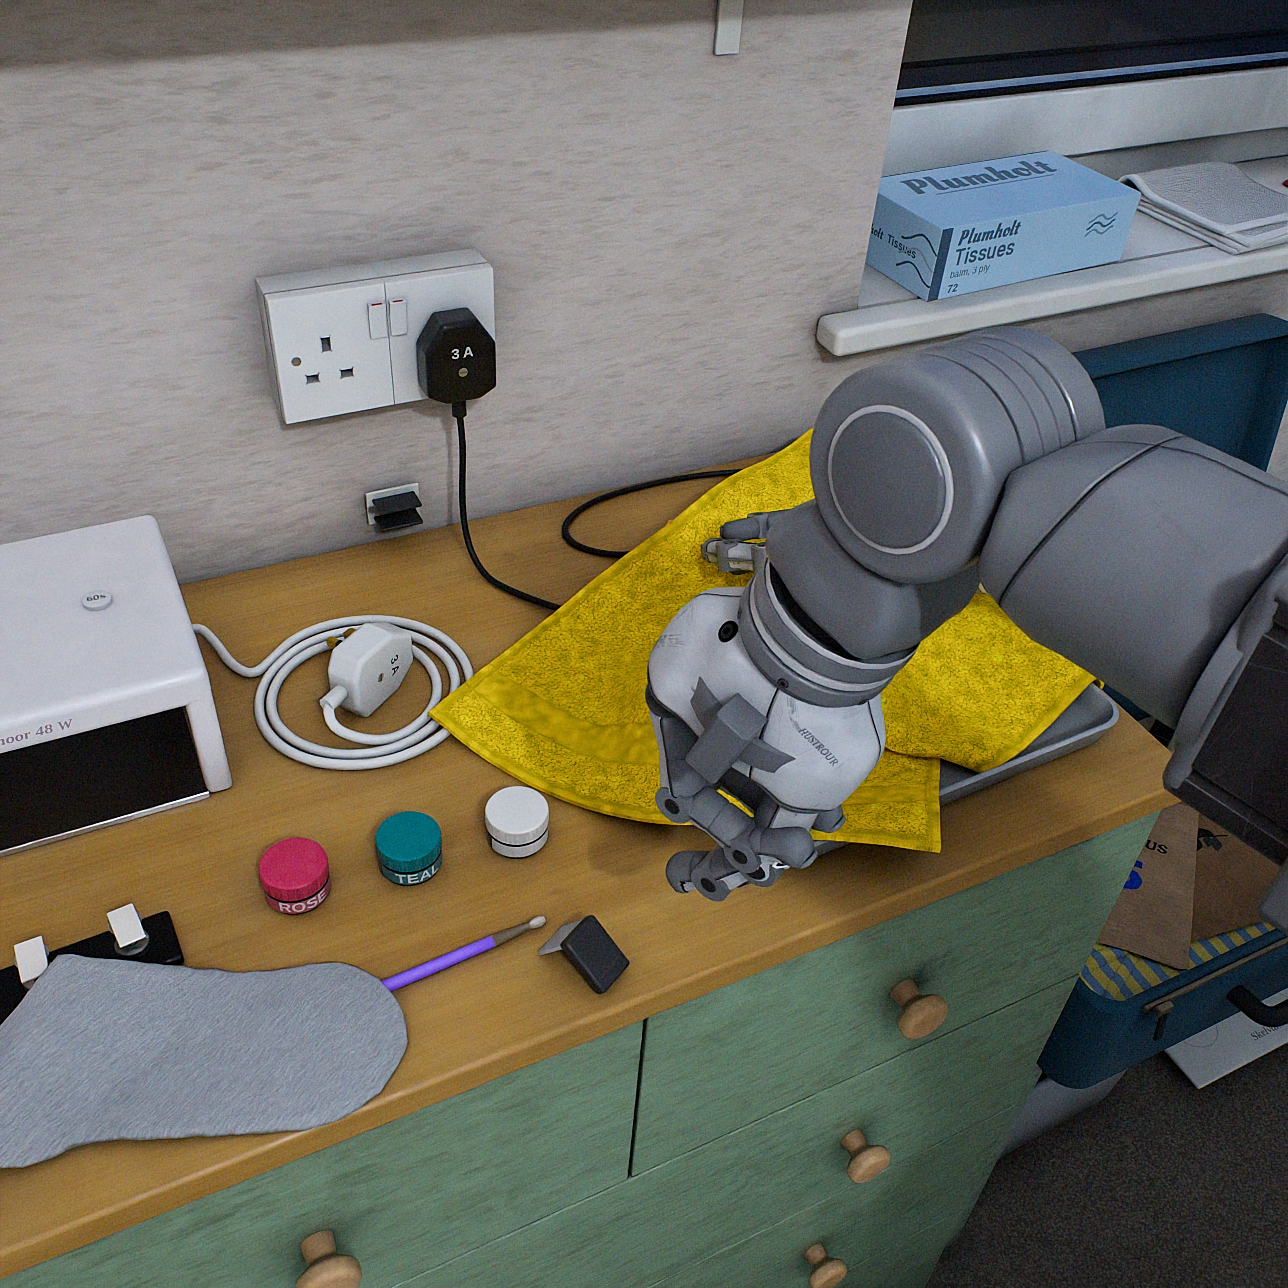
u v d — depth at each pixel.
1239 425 1.295
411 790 0.731
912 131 1.092
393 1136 0.615
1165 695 0.300
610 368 0.927
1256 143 1.324
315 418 0.804
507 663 0.815
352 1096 0.575
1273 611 0.266
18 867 0.672
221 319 0.771
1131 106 1.189
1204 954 1.161
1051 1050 1.066
